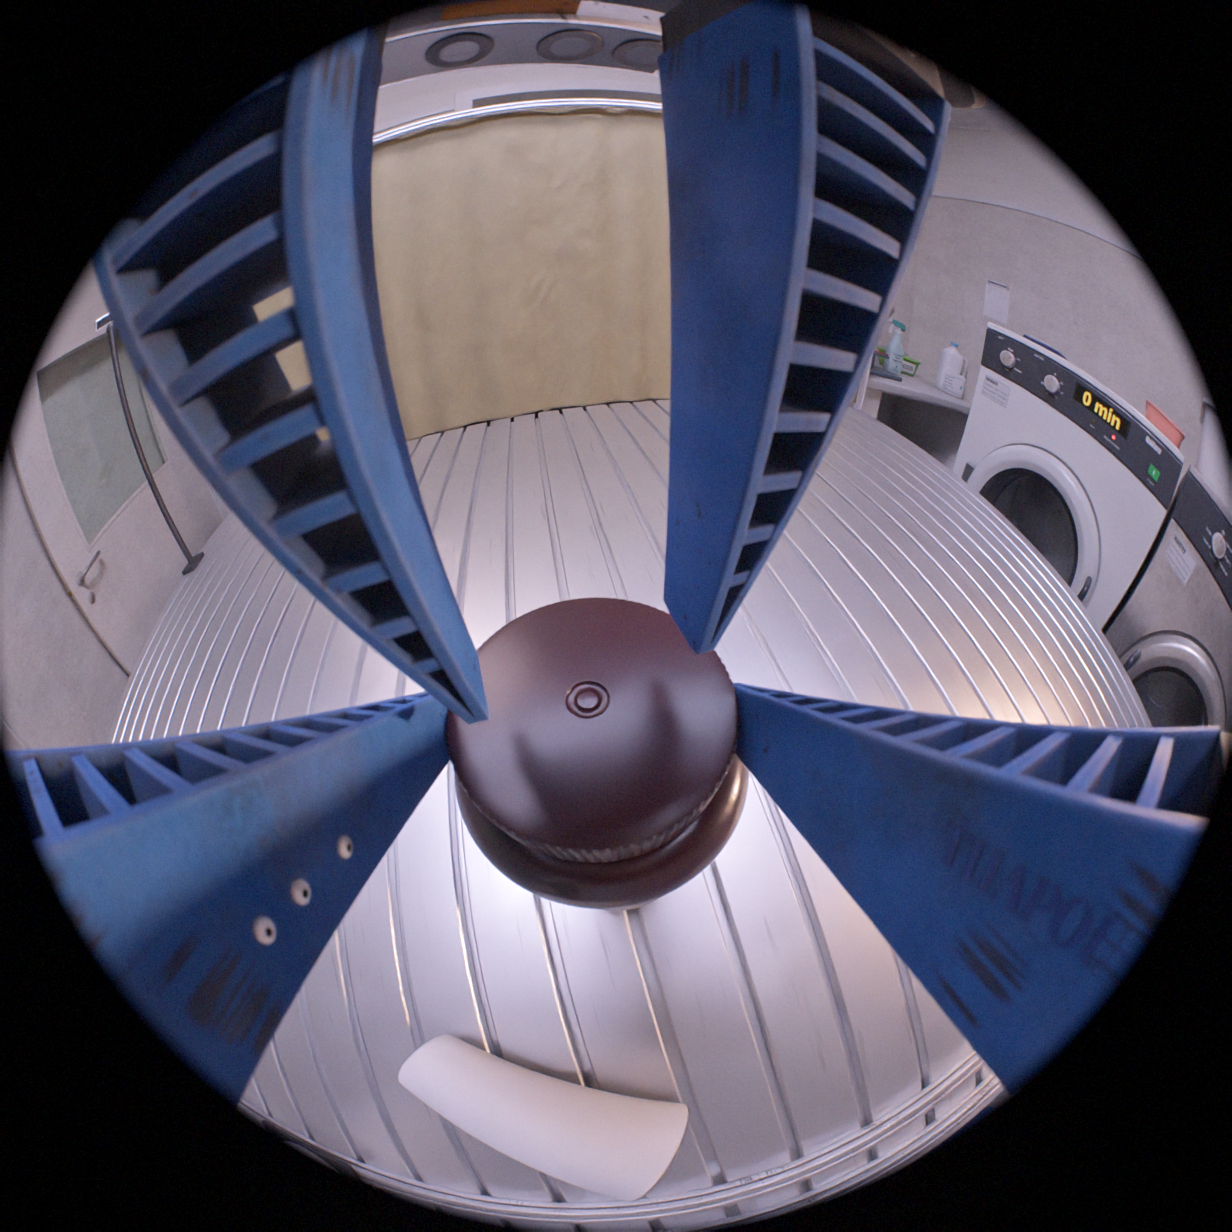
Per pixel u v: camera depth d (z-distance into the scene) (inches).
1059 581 15.61
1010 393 21.07
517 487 22.40
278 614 15.69
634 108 11.42
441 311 23.91
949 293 36.38
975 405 26.83
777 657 13.28
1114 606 13.15
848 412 35.31
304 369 22.82
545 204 18.98
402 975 5.96
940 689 11.64
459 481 23.66
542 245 21.92
